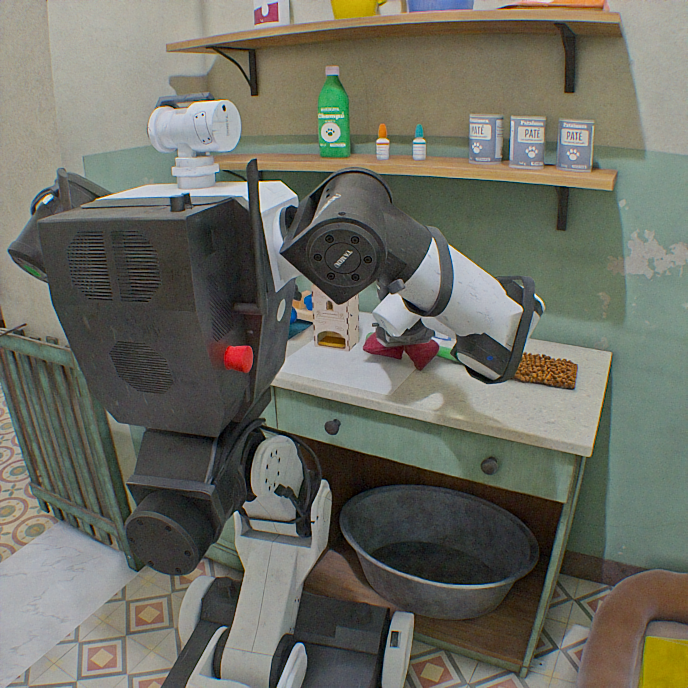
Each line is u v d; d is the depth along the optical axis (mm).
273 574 1150
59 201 767
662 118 1106
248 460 858
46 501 1841
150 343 637
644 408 1361
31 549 1785
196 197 662
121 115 1373
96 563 1743
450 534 1695
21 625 1473
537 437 1027
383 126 1292
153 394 692
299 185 1604
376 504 1693
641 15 1039
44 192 723
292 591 1154
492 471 1080
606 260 1283
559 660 1360
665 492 1406
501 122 1187
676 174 1134
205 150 719
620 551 1534
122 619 1532
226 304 660
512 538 1537
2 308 1612
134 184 1460
